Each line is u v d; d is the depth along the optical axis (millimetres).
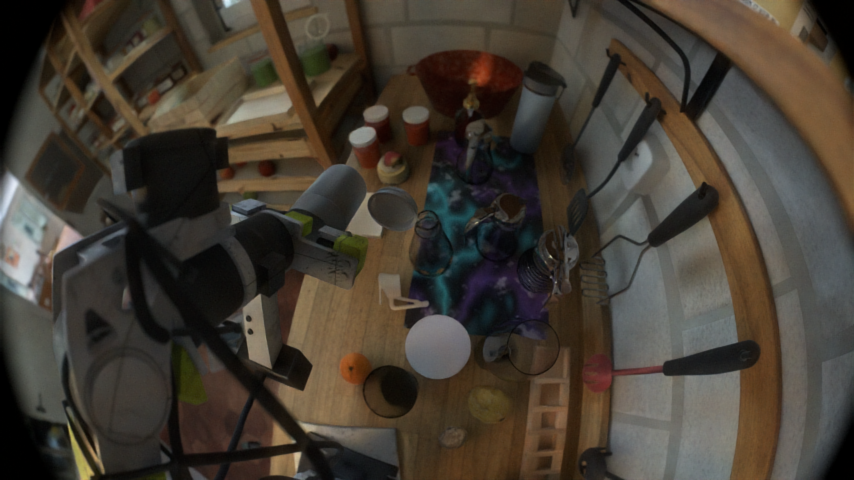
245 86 720
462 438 348
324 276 192
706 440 122
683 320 221
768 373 72
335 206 256
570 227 500
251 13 605
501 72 738
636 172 296
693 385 174
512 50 738
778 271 90
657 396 230
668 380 220
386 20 671
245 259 131
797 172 60
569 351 409
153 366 53
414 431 379
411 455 359
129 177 54
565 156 534
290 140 636
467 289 492
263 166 843
